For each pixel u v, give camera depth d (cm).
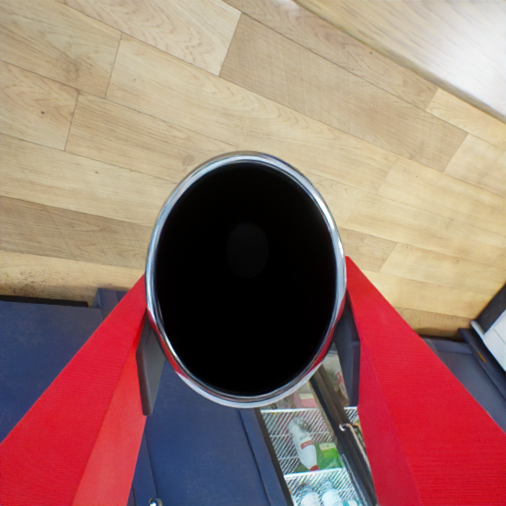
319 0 27.6
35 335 147.9
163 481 138.9
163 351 10.5
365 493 181.2
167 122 150.4
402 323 10.0
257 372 11.2
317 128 175.2
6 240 151.7
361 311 10.5
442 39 32.7
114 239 166.9
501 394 280.2
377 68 171.3
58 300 171.4
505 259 283.6
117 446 8.9
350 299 11.0
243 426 166.5
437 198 226.8
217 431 159.5
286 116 166.8
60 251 161.2
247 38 145.7
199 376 10.6
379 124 186.4
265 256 16.5
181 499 138.3
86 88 135.4
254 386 10.7
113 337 10.2
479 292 294.3
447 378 8.5
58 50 127.6
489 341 299.6
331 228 10.2
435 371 8.7
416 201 221.9
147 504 131.8
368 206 210.7
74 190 150.9
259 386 10.7
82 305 175.2
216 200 12.2
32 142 138.1
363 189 203.3
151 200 163.9
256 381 10.9
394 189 211.2
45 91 131.9
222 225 15.1
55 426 8.1
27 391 135.5
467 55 34.4
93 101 138.1
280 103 162.9
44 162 142.4
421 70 33.6
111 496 8.5
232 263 16.5
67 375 9.3
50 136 138.9
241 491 149.9
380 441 8.7
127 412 9.5
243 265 16.5
